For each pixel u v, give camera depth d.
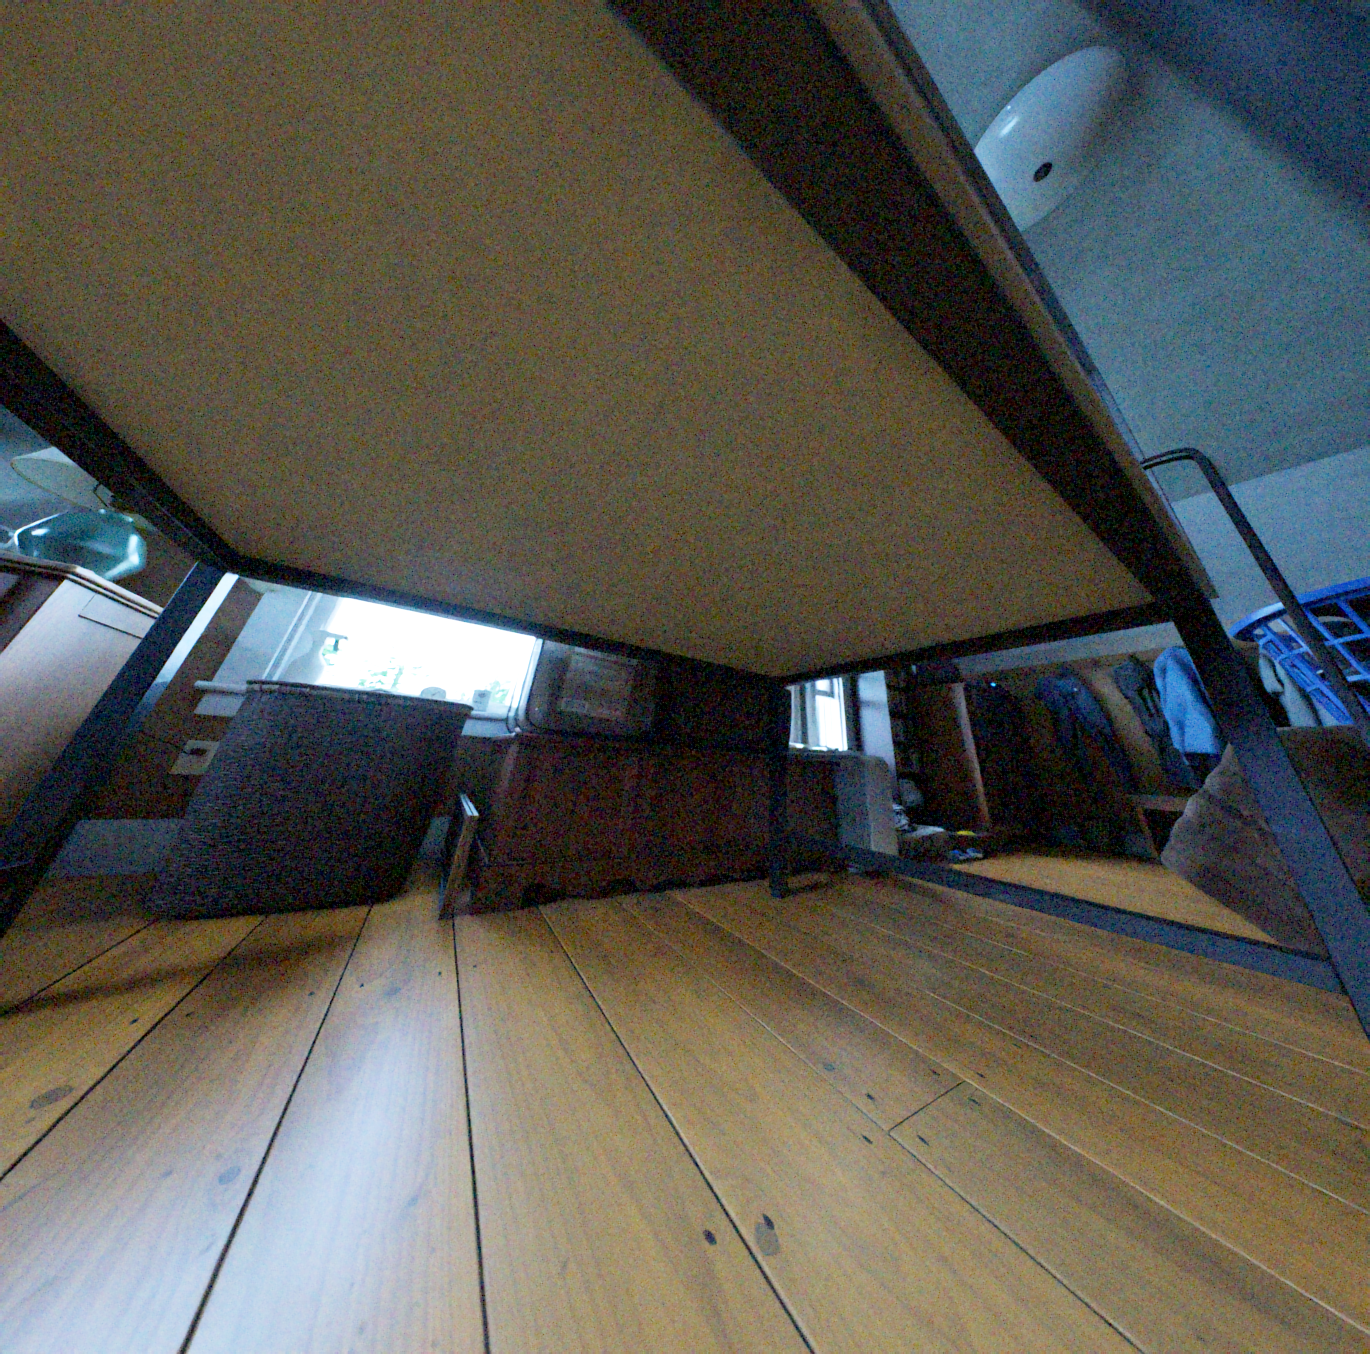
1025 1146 0.358
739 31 0.141
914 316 0.225
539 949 0.661
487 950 0.646
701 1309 0.237
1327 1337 0.243
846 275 0.230
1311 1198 0.328
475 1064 0.410
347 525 0.532
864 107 0.156
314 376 0.317
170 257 0.243
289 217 0.221
